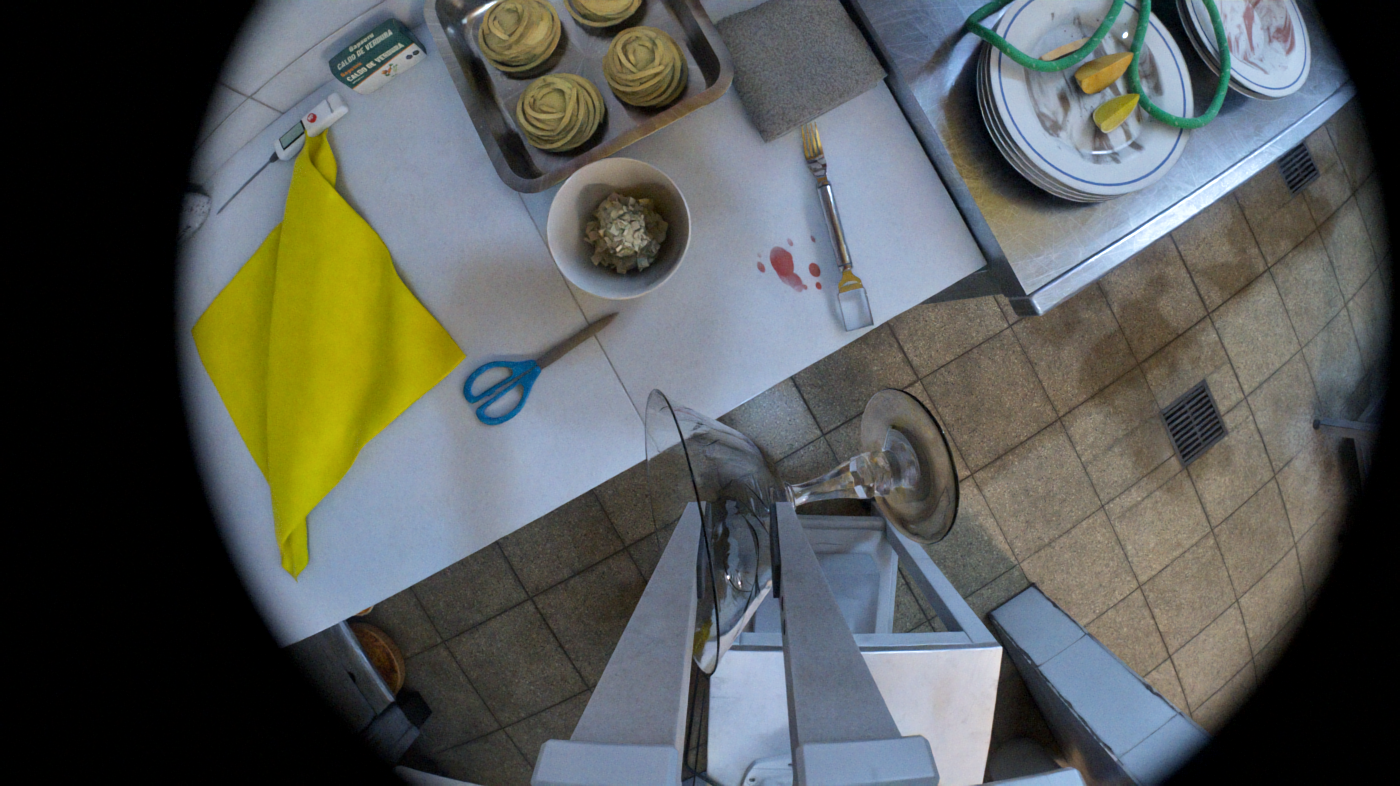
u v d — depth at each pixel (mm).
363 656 1175
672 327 567
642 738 103
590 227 534
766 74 560
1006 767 1305
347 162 550
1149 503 1453
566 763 93
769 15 568
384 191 552
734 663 660
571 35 573
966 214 586
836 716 111
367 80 533
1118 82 532
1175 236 1496
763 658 663
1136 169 517
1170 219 566
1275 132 587
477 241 557
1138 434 1460
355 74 514
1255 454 1485
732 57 559
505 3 532
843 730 108
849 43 571
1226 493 1472
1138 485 1453
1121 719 889
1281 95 532
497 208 560
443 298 552
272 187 542
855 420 1407
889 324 1426
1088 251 560
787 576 156
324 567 527
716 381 568
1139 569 1443
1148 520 1451
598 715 108
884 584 1175
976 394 1432
